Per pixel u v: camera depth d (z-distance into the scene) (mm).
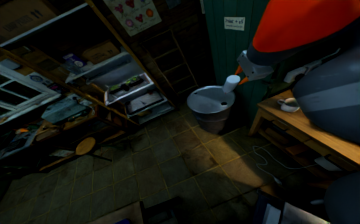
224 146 1527
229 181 1275
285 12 185
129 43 1476
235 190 1212
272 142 1255
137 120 2247
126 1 1182
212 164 1435
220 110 1079
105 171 1844
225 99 1168
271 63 303
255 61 313
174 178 1466
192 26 1564
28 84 1456
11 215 1861
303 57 653
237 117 1721
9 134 1770
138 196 1463
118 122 2124
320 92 170
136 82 1645
